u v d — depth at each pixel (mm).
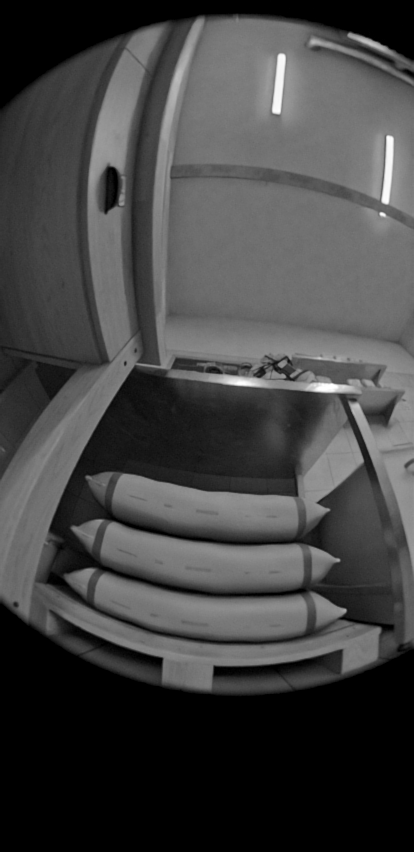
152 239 406
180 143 1473
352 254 2143
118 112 152
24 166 132
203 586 254
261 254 2251
